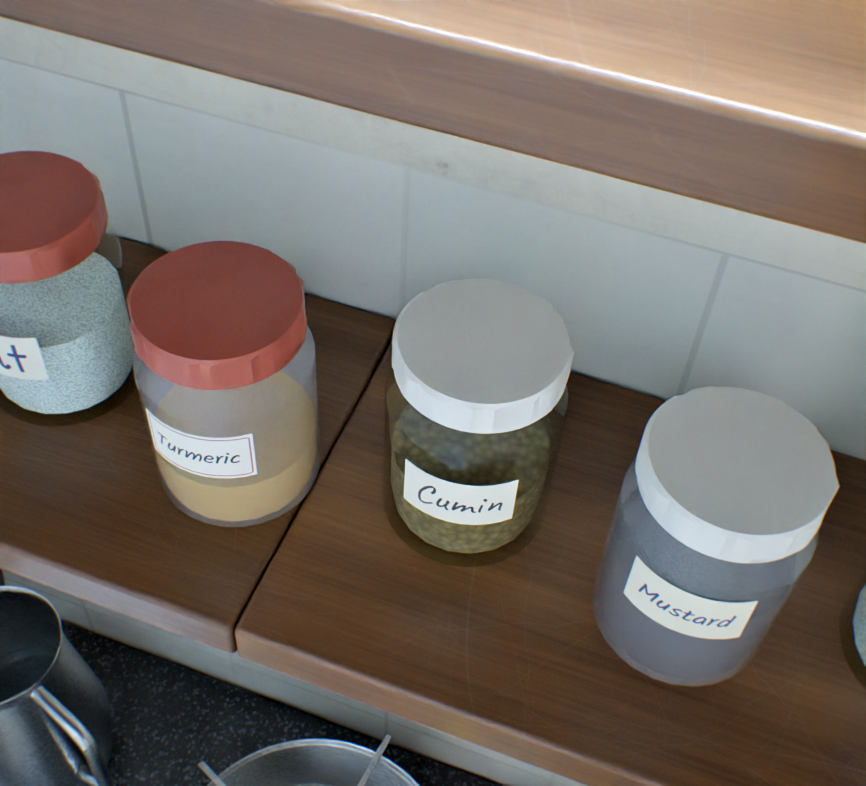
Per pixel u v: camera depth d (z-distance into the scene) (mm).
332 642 470
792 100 219
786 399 540
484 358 429
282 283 450
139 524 503
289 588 486
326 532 505
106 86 549
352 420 548
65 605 1046
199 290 446
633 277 519
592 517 517
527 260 534
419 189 526
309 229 571
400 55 235
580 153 236
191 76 525
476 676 463
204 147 556
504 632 477
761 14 239
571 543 507
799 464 403
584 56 225
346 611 480
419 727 964
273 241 587
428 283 569
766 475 399
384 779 915
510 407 417
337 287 595
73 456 526
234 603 480
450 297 450
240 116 533
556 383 424
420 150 509
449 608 483
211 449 456
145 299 441
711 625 421
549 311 447
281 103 518
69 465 522
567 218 508
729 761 444
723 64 226
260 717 1014
